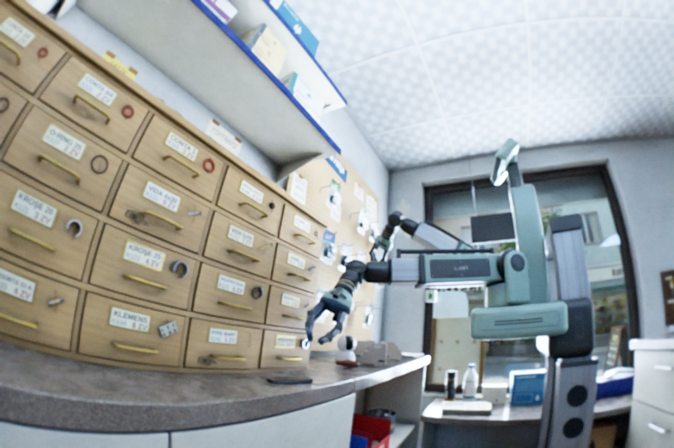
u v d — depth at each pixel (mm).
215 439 274
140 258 358
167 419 227
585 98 1150
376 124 1799
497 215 1653
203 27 493
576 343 507
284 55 773
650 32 545
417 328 1728
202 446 254
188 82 659
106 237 311
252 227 595
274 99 732
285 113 787
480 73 1254
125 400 196
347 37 1187
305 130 858
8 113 159
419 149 1993
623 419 755
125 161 346
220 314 485
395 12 1019
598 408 707
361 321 1523
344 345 984
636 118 1085
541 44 961
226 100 737
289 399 416
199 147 478
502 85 1289
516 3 811
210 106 760
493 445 1156
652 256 995
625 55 760
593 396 426
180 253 430
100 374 232
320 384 524
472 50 1131
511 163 1002
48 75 208
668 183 1004
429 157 2067
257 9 663
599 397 826
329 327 1228
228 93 709
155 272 380
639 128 1143
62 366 191
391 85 1462
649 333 864
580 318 523
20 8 119
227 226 529
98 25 406
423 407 1485
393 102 1588
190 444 240
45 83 206
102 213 310
